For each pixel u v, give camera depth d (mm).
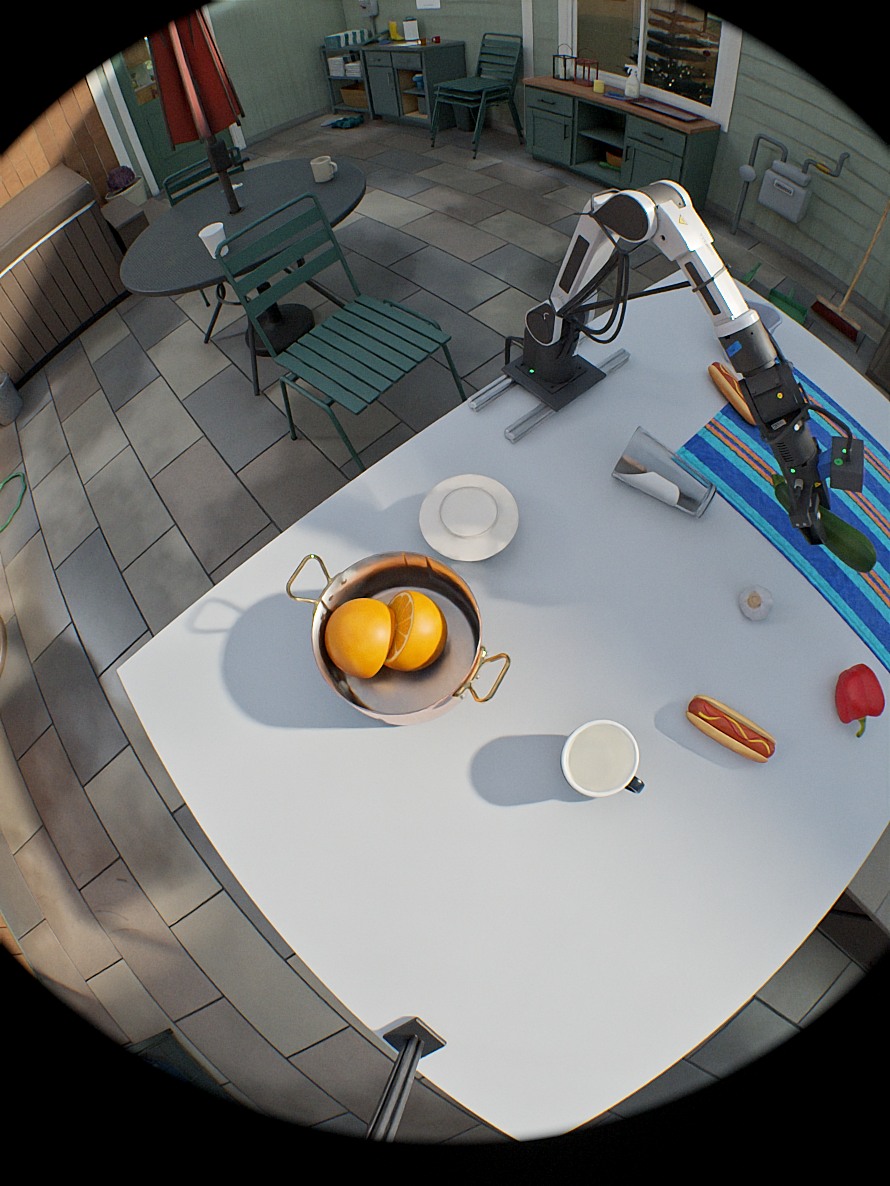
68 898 1249
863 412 844
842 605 675
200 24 872
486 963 516
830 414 492
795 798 565
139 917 1246
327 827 610
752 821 562
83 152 2707
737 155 2231
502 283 2384
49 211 1858
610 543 757
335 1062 1020
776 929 480
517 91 2988
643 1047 425
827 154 1722
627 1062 415
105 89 2345
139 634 1712
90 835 1375
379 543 782
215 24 2469
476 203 2794
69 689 1626
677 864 552
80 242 2183
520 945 525
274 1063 1004
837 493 761
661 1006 455
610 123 2706
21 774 1469
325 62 3441
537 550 760
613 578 733
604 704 658
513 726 656
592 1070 416
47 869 1295
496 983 501
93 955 1148
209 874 1335
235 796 630
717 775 599
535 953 517
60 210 1910
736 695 643
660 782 605
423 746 652
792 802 564
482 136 3398
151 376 2317
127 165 3143
